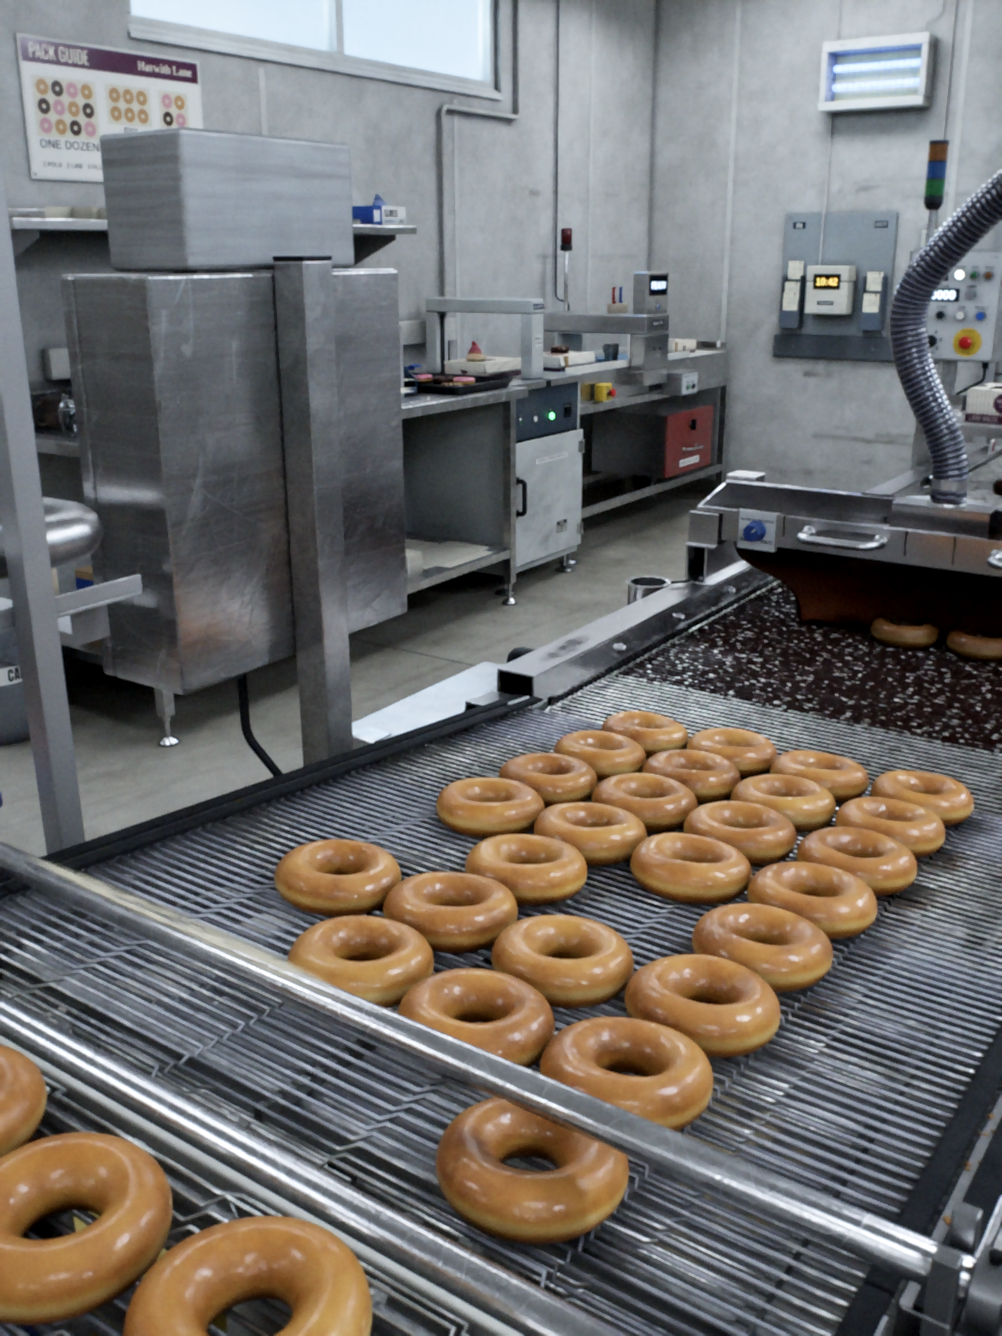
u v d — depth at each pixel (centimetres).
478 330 584.7
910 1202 55.4
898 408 651.8
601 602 512.9
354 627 132.1
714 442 718.2
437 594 526.6
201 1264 44.3
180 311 104.8
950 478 160.3
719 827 95.7
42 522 95.1
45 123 376.0
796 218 653.9
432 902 82.3
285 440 117.6
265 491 117.2
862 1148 61.1
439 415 516.3
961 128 597.0
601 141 645.7
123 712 392.1
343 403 124.2
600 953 73.5
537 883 84.9
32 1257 44.4
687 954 74.0
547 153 606.1
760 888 85.2
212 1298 43.9
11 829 311.8
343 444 125.3
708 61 659.5
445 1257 48.6
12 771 347.3
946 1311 42.6
